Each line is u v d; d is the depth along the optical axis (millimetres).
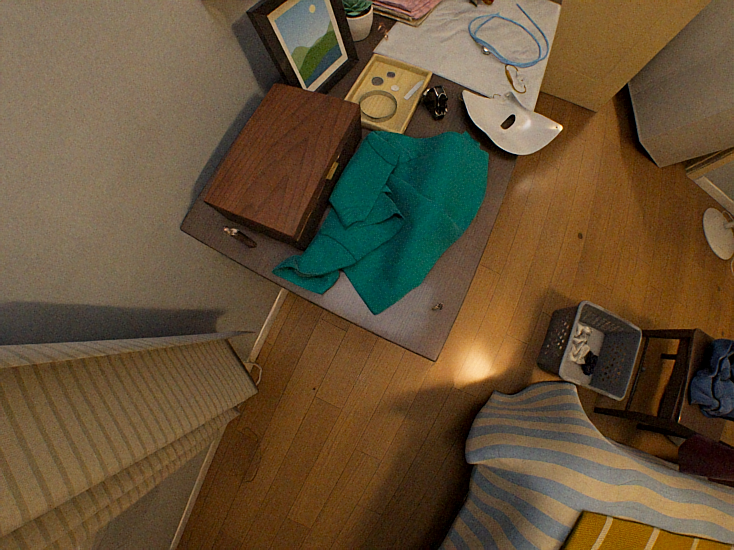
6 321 209
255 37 399
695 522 515
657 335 990
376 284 435
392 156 442
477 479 808
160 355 404
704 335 806
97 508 208
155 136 331
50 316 266
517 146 479
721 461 499
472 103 489
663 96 1161
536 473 632
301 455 1139
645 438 1152
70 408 205
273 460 1130
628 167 1415
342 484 1120
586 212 1353
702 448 562
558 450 659
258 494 1097
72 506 185
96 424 222
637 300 1280
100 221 302
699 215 1384
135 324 439
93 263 313
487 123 495
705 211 1381
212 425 506
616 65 1099
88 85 210
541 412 879
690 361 790
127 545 585
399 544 1067
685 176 1430
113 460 214
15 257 204
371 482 1124
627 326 1034
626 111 1493
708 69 926
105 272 339
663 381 1206
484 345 1235
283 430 1156
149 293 452
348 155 459
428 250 424
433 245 428
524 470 658
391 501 1109
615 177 1398
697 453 569
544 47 542
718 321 1267
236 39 367
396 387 1200
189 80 334
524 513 605
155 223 406
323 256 431
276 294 1148
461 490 1120
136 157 317
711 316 1271
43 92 172
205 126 414
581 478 573
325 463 1135
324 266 425
